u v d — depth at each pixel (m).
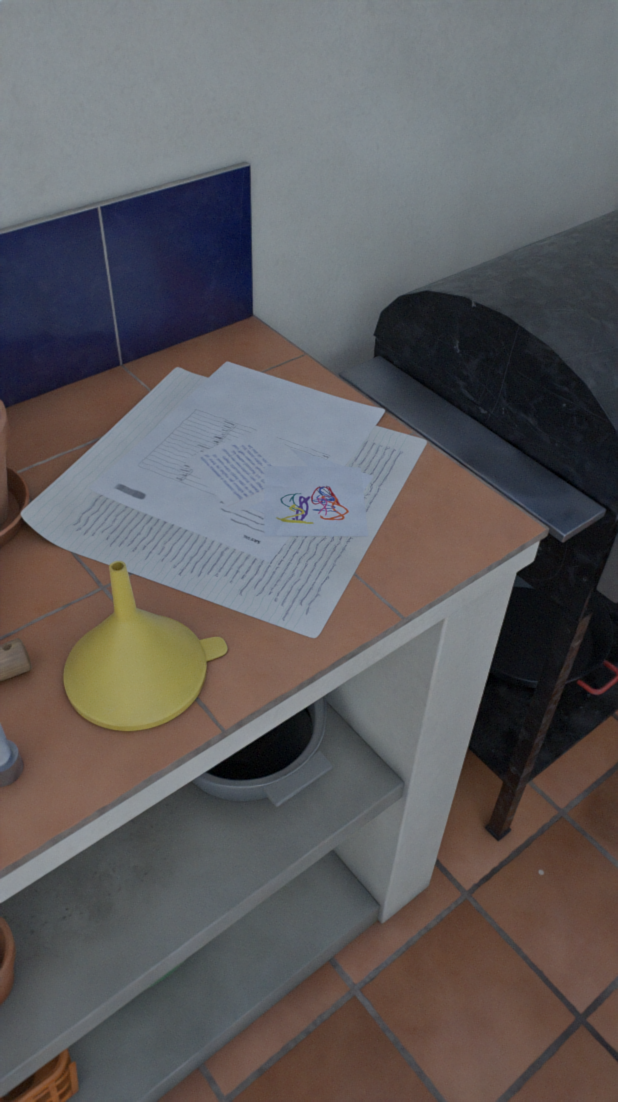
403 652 1.028
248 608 0.820
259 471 0.955
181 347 1.125
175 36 0.907
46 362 1.020
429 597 0.838
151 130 0.949
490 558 0.877
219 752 0.750
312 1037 1.355
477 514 0.922
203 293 1.107
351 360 1.378
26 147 0.876
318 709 1.179
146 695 0.718
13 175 0.884
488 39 1.177
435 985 1.414
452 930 1.477
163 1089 1.274
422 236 1.317
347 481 0.949
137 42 0.886
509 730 1.554
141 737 0.720
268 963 1.372
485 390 1.116
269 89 1.011
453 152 1.257
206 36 0.927
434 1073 1.326
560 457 1.064
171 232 1.026
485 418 1.138
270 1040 1.350
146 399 1.033
